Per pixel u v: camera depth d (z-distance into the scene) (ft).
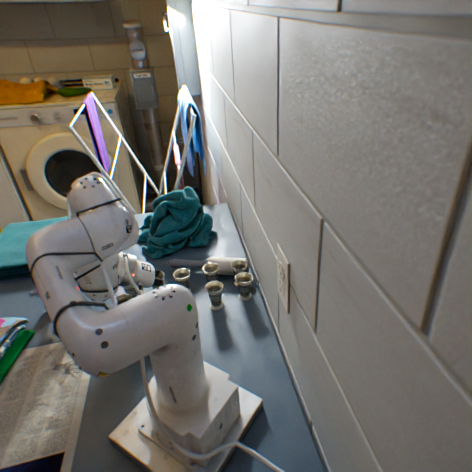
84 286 2.602
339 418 1.723
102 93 8.001
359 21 1.089
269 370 2.577
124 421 2.276
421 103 0.851
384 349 1.186
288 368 2.637
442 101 0.789
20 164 7.852
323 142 1.416
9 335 2.929
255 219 3.039
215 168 5.806
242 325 2.939
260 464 2.087
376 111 1.031
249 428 2.251
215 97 4.489
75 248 1.977
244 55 2.573
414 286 0.973
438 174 0.826
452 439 0.937
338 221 1.380
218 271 3.270
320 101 1.394
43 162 7.776
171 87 10.123
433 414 0.993
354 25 1.118
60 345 2.890
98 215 2.081
